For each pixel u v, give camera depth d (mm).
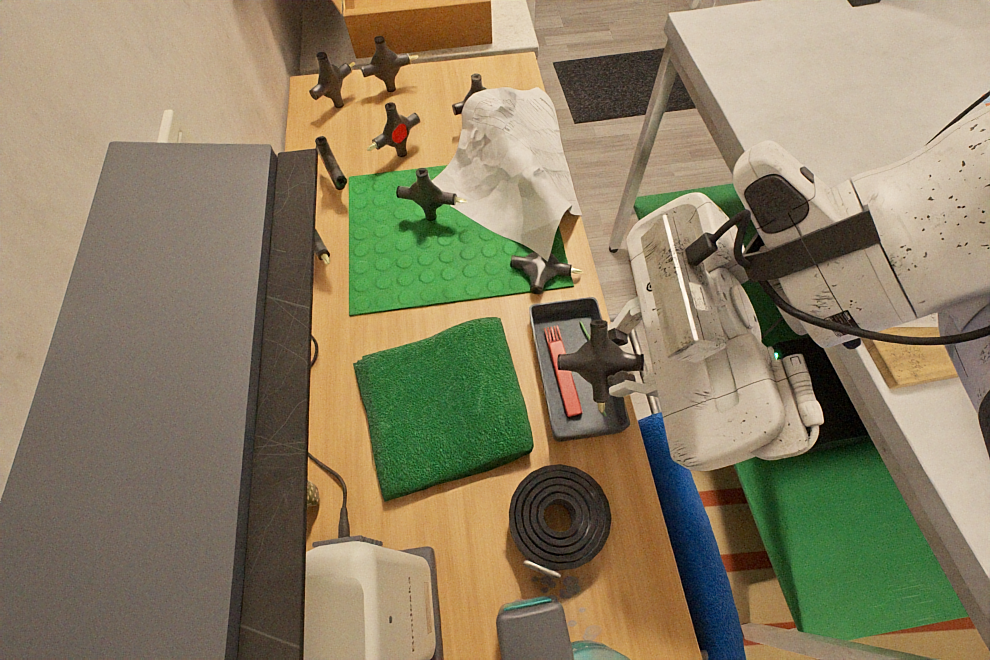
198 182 128
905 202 223
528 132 569
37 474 92
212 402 102
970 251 214
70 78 294
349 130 644
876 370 630
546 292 529
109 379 102
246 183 130
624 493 435
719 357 303
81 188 288
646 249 299
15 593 83
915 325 633
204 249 119
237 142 505
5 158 244
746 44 929
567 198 558
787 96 863
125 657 81
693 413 305
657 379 331
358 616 198
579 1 2286
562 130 1904
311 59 743
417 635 299
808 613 966
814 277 248
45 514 89
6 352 229
